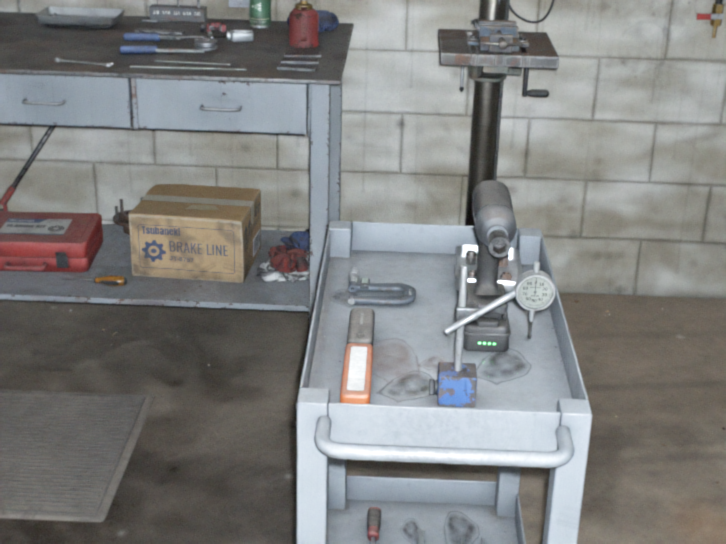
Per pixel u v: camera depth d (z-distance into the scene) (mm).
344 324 2002
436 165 3768
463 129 3715
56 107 2998
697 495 2848
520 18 3453
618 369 3439
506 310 1913
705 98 3646
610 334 3653
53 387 3254
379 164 3774
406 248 2306
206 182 3822
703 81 3624
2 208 3742
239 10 3588
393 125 3719
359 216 3850
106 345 3496
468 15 3569
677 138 3702
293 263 3395
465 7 3559
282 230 3807
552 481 1686
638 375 3408
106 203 3864
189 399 3213
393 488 2537
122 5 3596
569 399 1662
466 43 3023
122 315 3687
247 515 2724
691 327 3714
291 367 3398
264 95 2965
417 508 2528
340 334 1966
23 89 2982
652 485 2883
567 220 3829
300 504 1704
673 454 3017
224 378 3327
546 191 3791
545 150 3734
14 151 3801
